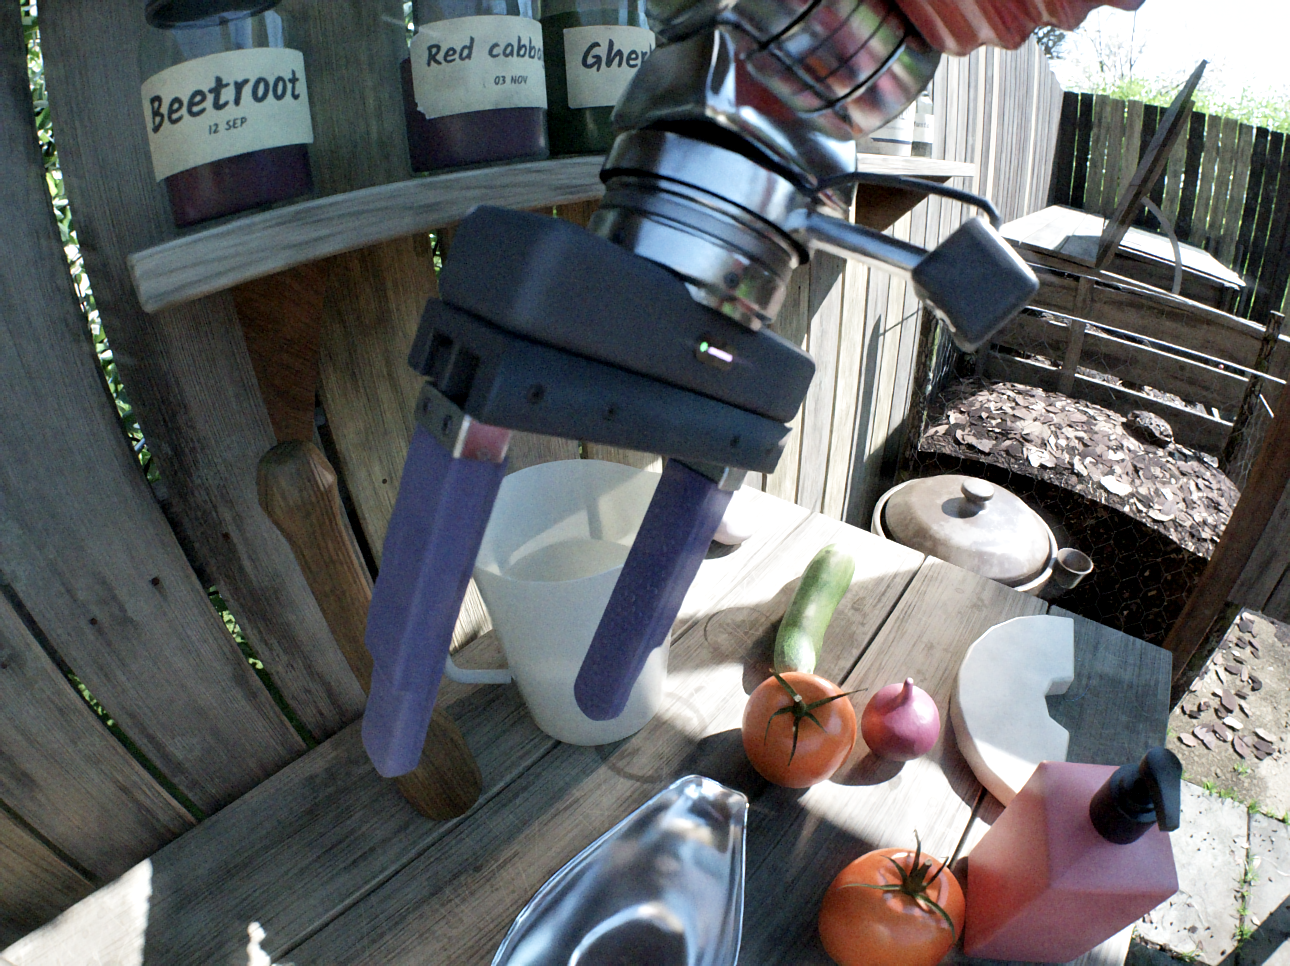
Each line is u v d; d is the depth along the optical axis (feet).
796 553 2.040
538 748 1.399
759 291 0.502
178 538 1.113
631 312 0.446
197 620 1.143
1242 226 9.058
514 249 0.393
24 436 0.745
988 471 4.052
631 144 0.473
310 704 1.458
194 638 1.143
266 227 0.536
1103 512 3.510
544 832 1.192
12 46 0.490
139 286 0.451
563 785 1.304
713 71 0.415
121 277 0.828
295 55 0.604
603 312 0.427
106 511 0.919
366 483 1.439
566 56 1.026
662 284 0.457
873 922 0.774
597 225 0.507
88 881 0.933
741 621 1.772
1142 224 10.845
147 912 0.858
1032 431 4.082
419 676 0.501
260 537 1.238
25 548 0.781
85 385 0.828
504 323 0.396
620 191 0.494
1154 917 2.374
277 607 1.316
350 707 1.575
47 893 0.826
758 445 0.667
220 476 1.121
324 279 0.721
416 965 0.894
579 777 1.324
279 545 1.284
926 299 0.439
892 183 0.456
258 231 0.531
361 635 0.930
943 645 1.609
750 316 0.526
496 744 1.407
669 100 0.453
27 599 0.795
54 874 0.848
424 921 0.982
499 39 0.763
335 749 1.362
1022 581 2.361
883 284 3.785
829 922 0.843
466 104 0.795
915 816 1.157
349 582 0.887
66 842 0.881
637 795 1.278
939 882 0.821
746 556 2.041
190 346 0.988
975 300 0.392
